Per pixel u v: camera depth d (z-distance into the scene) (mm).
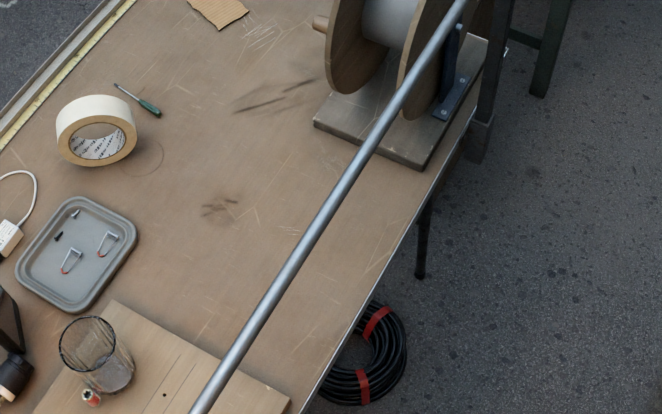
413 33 831
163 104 1102
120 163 1052
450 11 660
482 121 1050
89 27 1193
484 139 1073
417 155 1011
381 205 997
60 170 1051
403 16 911
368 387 1534
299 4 1195
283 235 981
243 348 509
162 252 976
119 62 1152
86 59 1160
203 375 870
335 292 936
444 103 1049
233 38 1164
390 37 939
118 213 1009
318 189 1014
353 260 958
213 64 1138
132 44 1170
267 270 956
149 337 897
